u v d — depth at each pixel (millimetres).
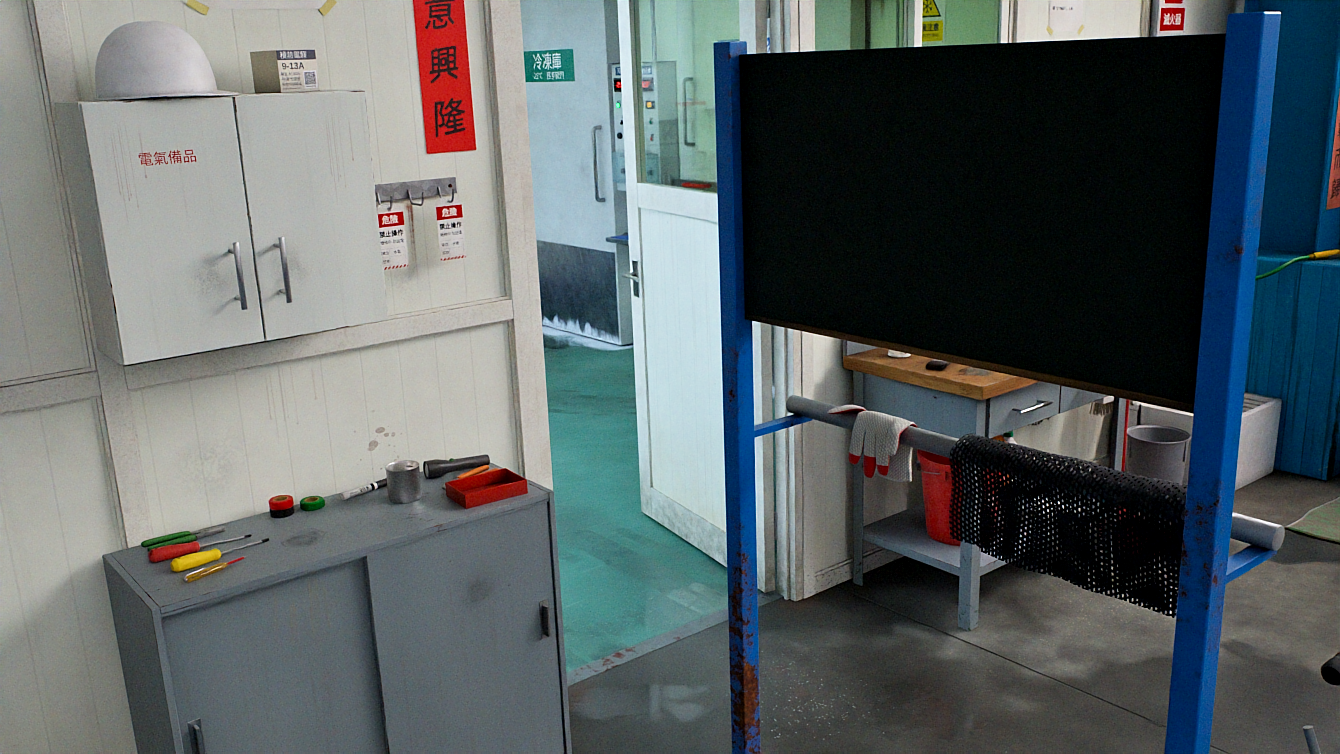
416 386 2947
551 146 7822
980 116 1545
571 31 7394
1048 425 4792
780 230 1881
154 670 2332
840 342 3908
